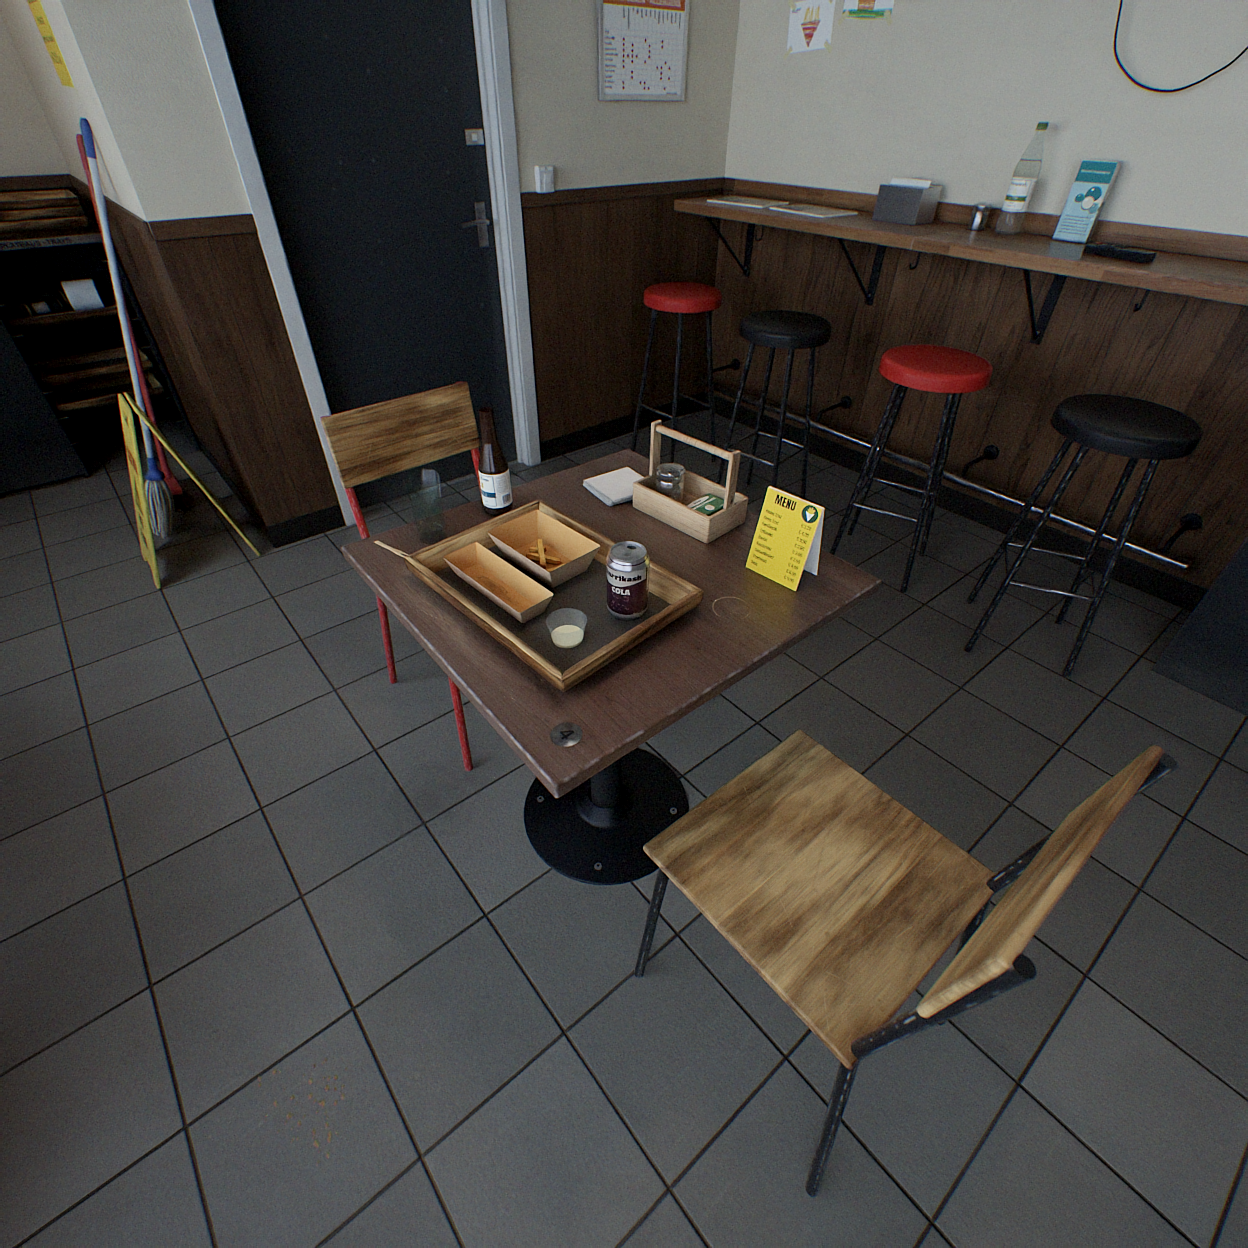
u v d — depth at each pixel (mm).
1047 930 1411
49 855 1527
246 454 2327
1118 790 691
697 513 1197
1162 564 2311
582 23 2327
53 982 1310
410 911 1431
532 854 1541
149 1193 1061
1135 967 1353
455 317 2641
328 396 2480
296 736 1816
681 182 2898
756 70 2727
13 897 1447
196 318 2040
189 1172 1082
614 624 1017
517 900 1452
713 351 3523
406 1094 1169
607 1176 1083
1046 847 784
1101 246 1897
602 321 3011
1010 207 2131
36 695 1929
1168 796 1687
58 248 2951
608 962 1350
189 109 1798
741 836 1052
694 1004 1290
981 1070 1206
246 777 1706
